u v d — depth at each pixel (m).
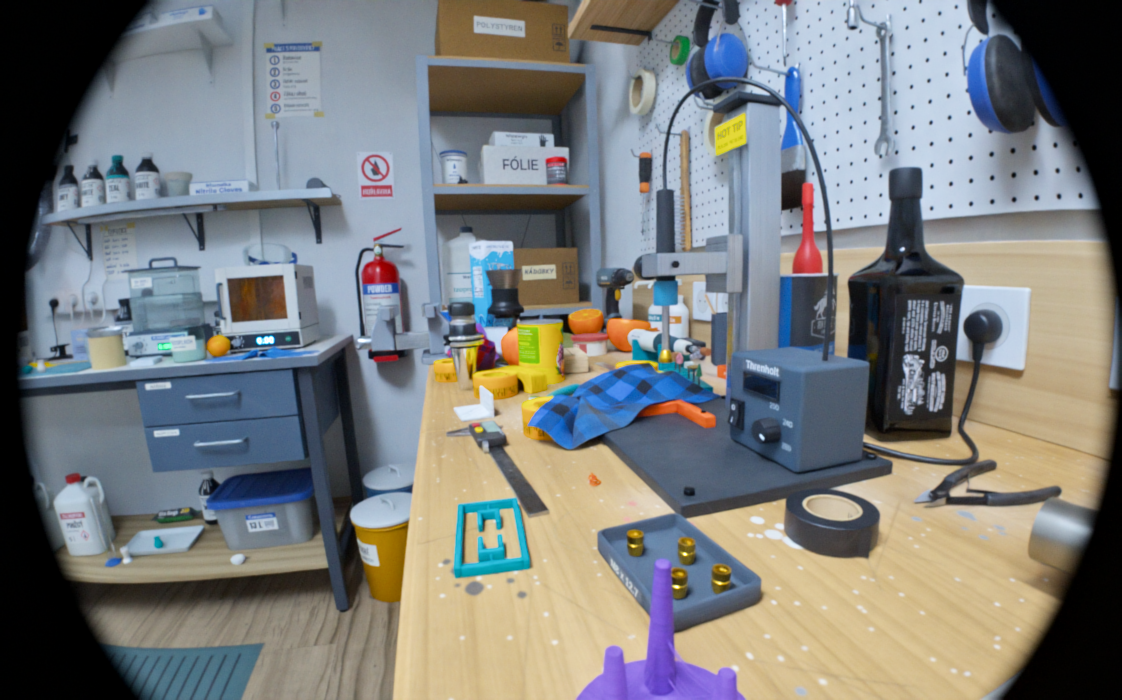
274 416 1.352
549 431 0.471
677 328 1.065
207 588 1.600
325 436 1.973
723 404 0.571
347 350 1.948
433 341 1.036
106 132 1.563
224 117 1.690
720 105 0.482
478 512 0.335
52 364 1.337
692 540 0.272
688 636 0.217
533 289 1.683
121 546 1.503
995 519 0.290
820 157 0.685
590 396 0.621
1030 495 0.299
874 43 0.561
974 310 0.475
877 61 0.562
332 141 1.813
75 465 1.701
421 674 0.198
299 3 1.691
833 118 0.650
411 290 1.979
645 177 1.224
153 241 1.686
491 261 1.145
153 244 1.688
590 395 0.623
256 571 1.432
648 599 0.230
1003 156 0.428
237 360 1.303
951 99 0.474
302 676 1.225
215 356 1.377
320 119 1.787
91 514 1.413
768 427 0.373
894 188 0.441
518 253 1.650
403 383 2.026
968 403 0.471
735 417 0.427
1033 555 0.205
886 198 0.583
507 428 0.547
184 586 1.599
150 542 1.547
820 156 0.685
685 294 1.123
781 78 0.742
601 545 0.283
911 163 0.540
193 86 1.637
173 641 1.301
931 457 0.391
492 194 1.650
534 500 0.358
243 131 1.718
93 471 1.728
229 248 1.770
